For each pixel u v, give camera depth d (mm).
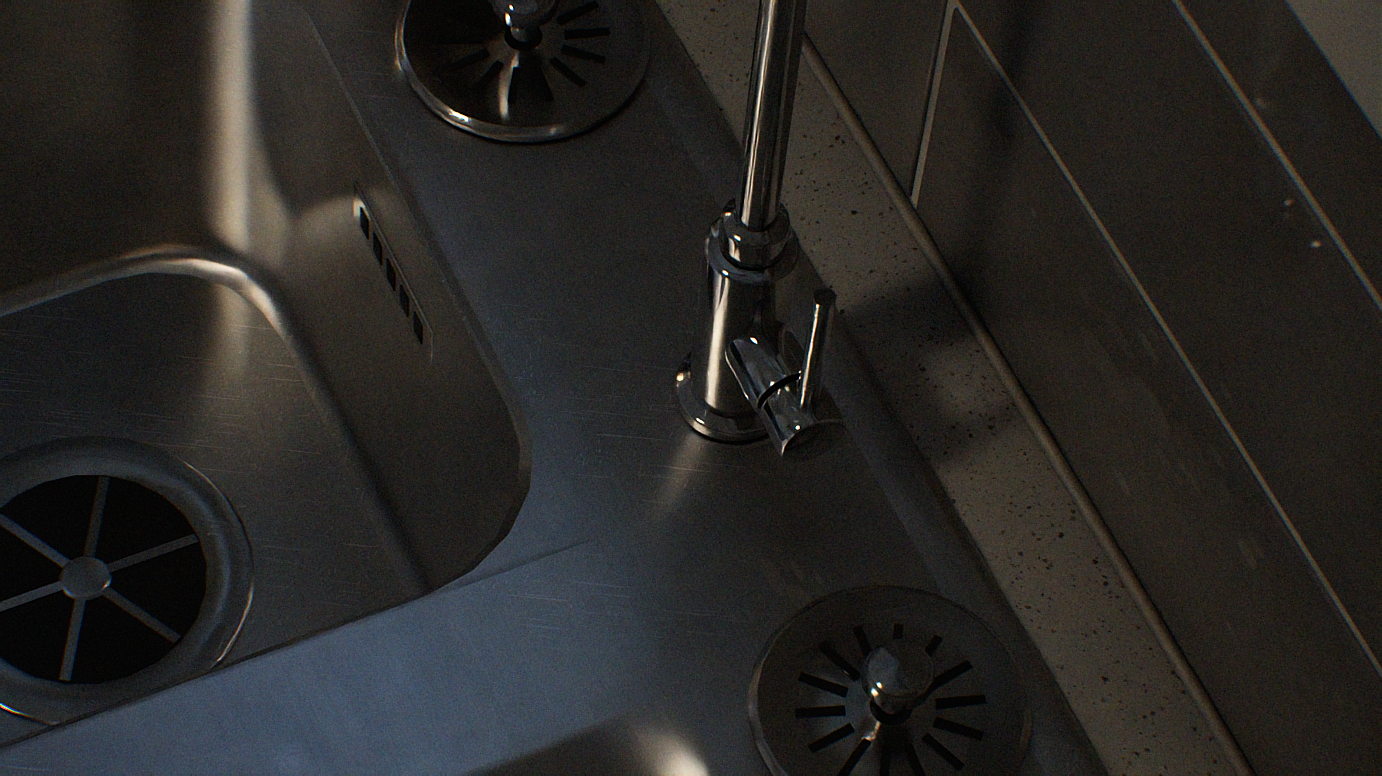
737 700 1041
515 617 1051
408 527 1231
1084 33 976
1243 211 923
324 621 1225
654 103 1155
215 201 1278
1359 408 899
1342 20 805
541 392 1094
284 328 1287
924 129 1109
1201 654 1042
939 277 1126
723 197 1136
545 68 1155
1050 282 1055
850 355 1106
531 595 1055
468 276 1115
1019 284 1077
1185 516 1021
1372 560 920
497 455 1117
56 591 1223
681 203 1135
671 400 1095
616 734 1033
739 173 1005
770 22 944
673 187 1138
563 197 1133
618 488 1077
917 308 1121
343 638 1044
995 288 1096
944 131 1091
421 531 1218
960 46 1058
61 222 1270
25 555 1230
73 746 1020
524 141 1142
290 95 1209
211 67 1227
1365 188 858
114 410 1265
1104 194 999
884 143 1140
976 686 1042
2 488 1243
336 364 1255
